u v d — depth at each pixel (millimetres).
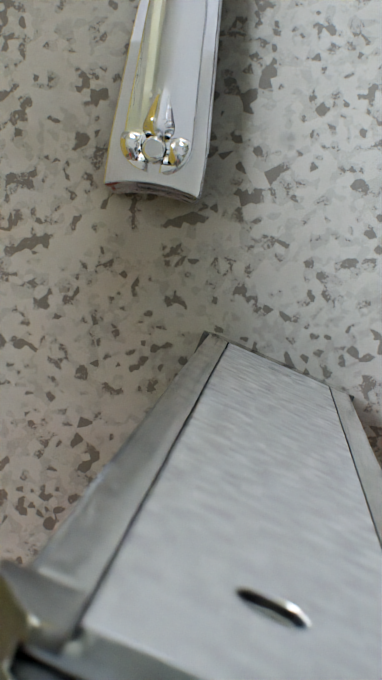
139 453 73
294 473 89
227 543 62
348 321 166
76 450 171
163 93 157
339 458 105
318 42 163
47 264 169
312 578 62
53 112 167
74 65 166
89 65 166
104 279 168
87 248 168
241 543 63
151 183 160
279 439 101
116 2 165
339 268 165
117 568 50
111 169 160
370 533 79
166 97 157
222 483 75
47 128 167
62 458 171
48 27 166
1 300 170
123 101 159
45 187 168
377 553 74
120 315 168
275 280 166
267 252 166
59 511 172
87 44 165
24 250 169
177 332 168
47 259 169
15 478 172
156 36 157
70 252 168
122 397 169
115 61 165
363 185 164
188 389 107
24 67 166
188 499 67
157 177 160
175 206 166
